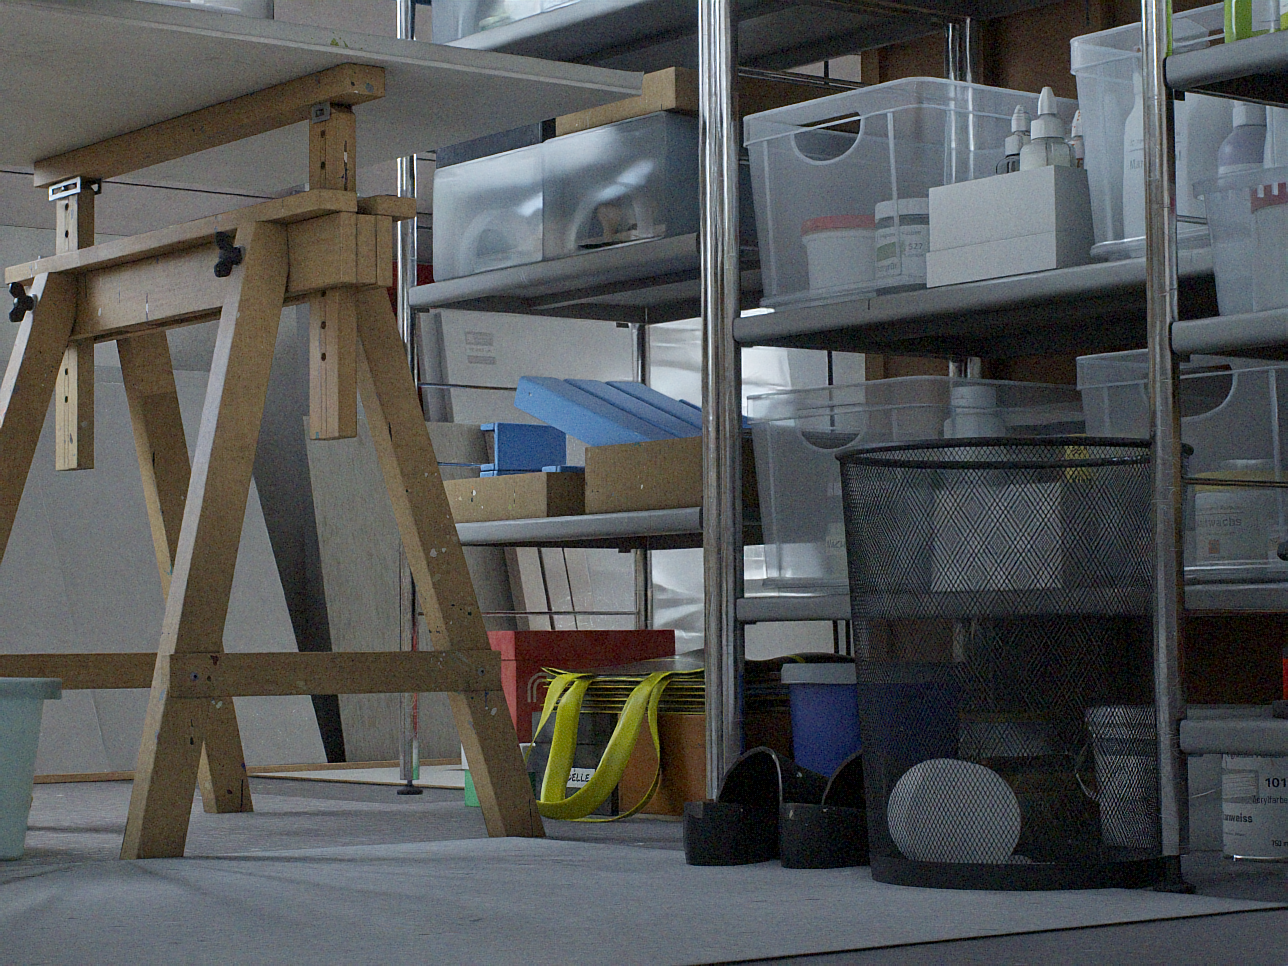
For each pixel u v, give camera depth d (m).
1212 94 2.268
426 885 2.307
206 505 2.729
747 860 2.490
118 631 4.434
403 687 2.830
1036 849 2.441
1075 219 2.678
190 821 3.212
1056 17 3.280
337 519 4.753
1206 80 2.190
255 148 3.246
